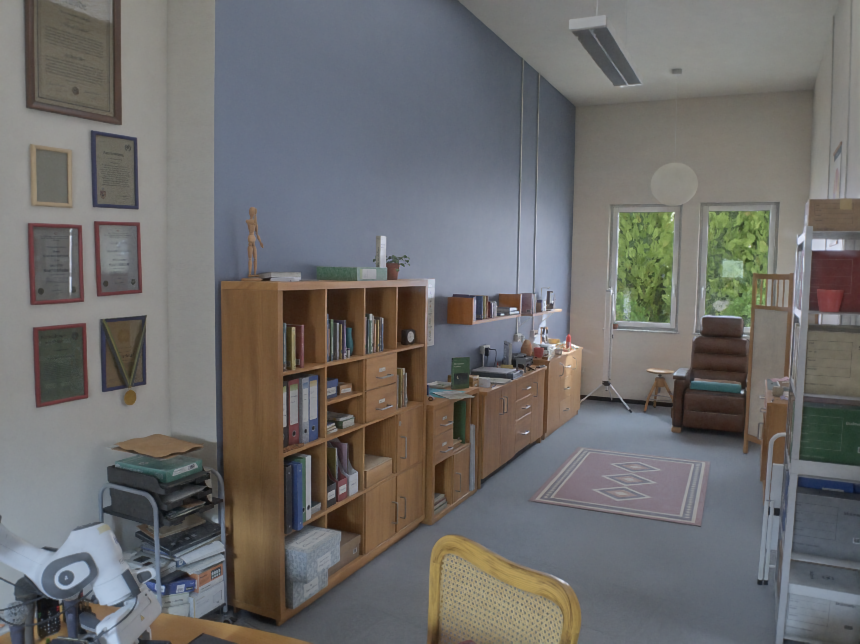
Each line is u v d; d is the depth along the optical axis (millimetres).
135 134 3001
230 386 3115
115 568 1472
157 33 3073
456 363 4962
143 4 2990
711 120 8030
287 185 3530
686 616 3250
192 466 2866
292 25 3489
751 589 3529
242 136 3203
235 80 3137
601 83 7608
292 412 3171
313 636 3040
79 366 2796
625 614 3274
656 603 3385
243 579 3166
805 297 2778
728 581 3627
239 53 3150
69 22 2655
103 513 2943
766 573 3530
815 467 2798
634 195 8489
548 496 5015
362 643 2991
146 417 3141
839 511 2841
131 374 3018
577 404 7838
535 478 5473
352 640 3014
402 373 4131
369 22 4160
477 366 6066
